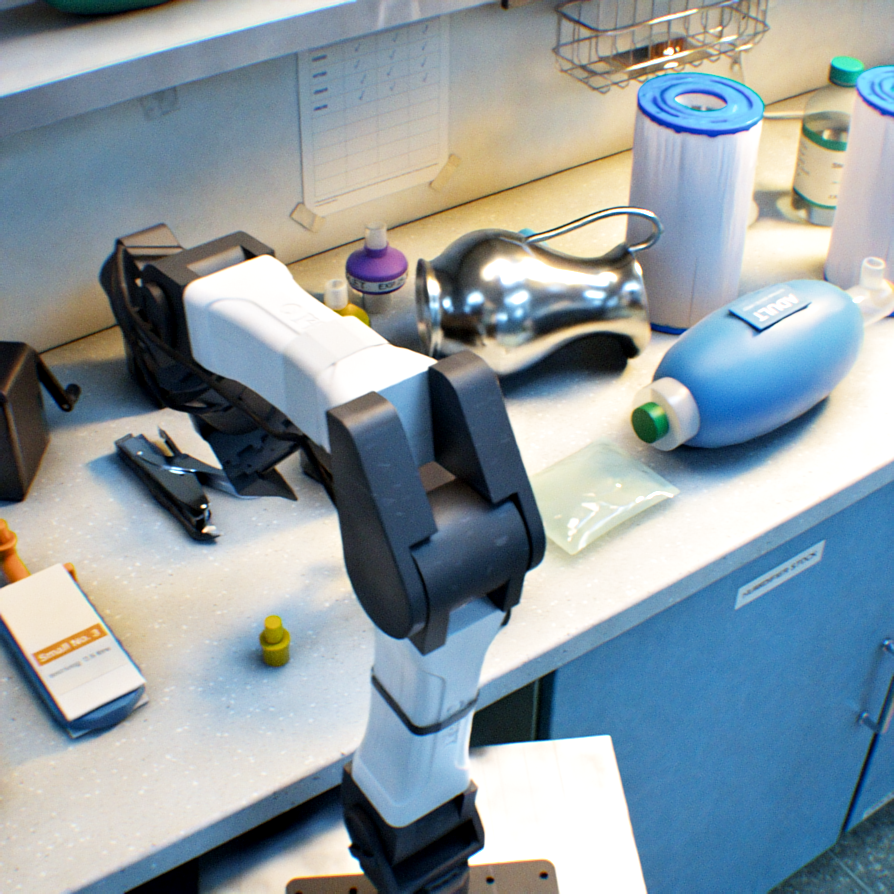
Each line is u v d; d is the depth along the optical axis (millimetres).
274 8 1102
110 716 1038
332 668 1099
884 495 1383
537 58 1608
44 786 1002
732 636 1344
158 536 1214
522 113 1639
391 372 738
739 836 1635
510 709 1278
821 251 1591
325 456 1064
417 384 739
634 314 1346
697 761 1449
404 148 1563
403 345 1437
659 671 1294
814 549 1350
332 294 1509
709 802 1526
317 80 1447
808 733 1590
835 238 1493
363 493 704
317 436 773
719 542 1214
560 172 1727
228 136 1422
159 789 1004
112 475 1276
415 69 1513
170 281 849
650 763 1385
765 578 1320
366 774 893
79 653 1070
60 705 1031
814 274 1552
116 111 1331
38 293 1386
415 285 1391
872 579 1470
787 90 1899
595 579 1178
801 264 1568
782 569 1332
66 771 1014
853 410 1360
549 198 1674
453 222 1628
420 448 759
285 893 1002
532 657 1114
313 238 1557
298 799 1031
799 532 1268
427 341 1390
